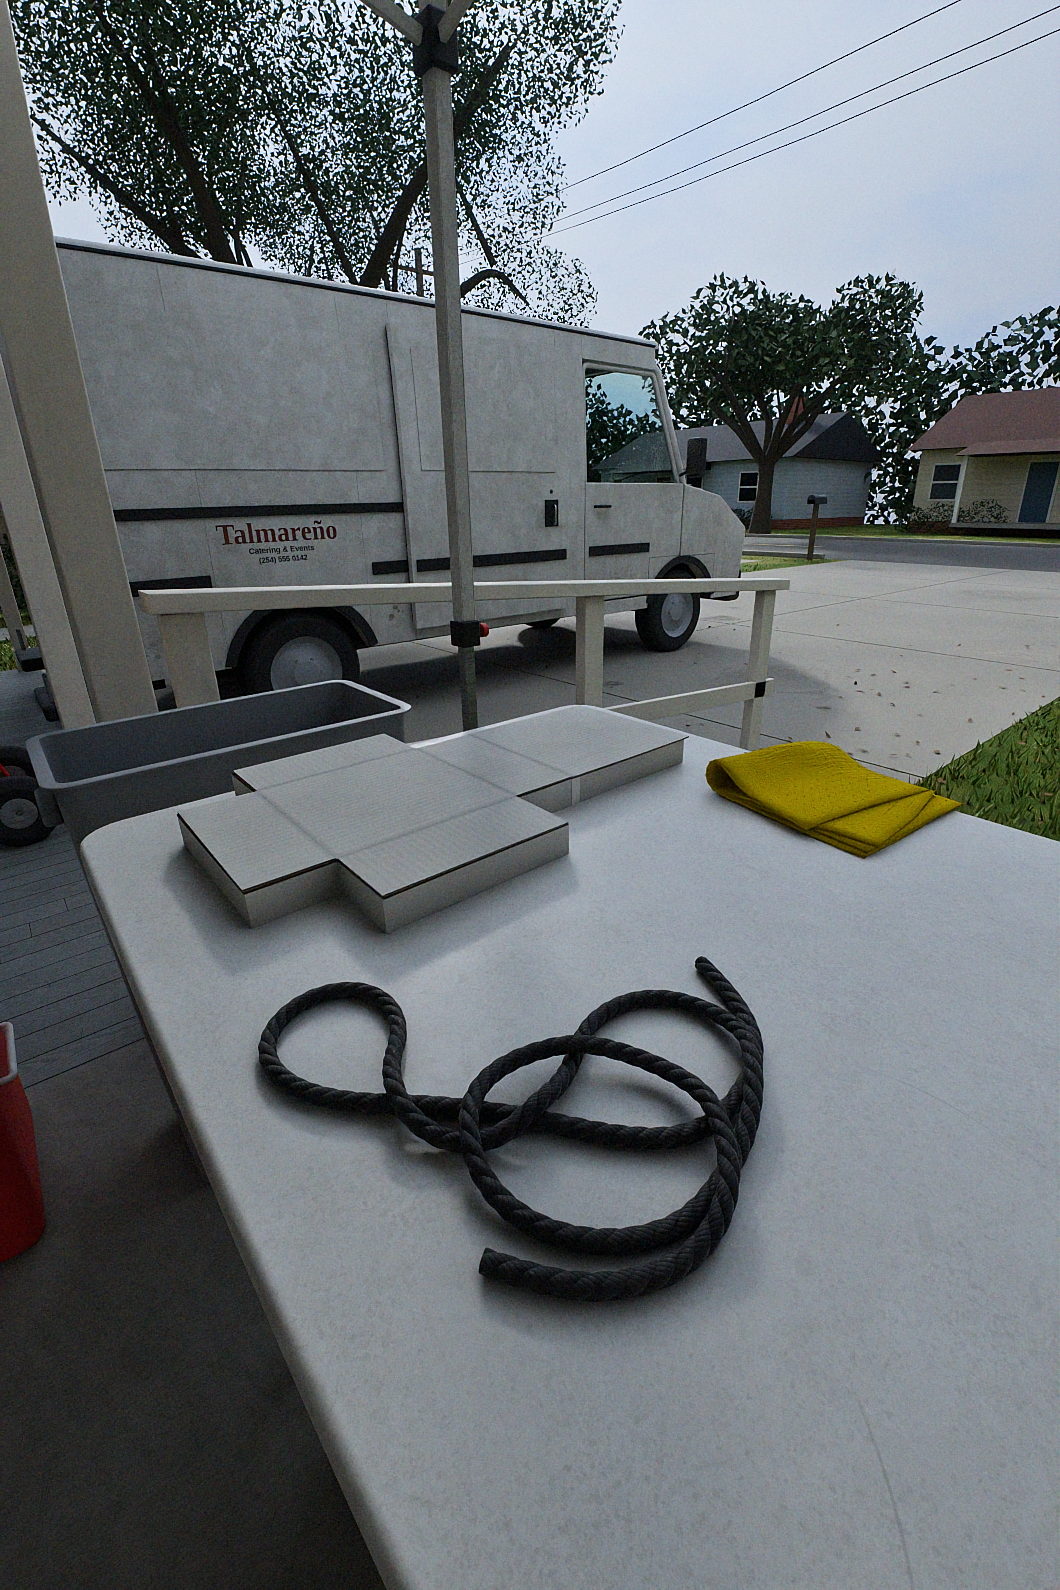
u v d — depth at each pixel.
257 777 0.757
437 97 0.991
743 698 2.667
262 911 0.547
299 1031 0.436
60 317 1.027
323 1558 0.705
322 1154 0.352
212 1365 0.878
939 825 0.692
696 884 0.596
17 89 0.918
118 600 1.191
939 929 0.524
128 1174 1.145
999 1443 0.232
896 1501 0.219
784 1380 0.254
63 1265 1.000
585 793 0.767
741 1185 0.331
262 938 0.532
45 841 2.343
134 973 0.496
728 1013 0.425
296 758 0.813
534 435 4.245
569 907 0.566
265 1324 0.926
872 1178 0.332
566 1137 0.359
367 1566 0.699
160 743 1.077
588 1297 0.279
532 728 0.903
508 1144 0.356
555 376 4.244
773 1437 0.237
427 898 0.553
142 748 1.062
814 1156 0.344
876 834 0.654
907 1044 0.414
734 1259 0.297
